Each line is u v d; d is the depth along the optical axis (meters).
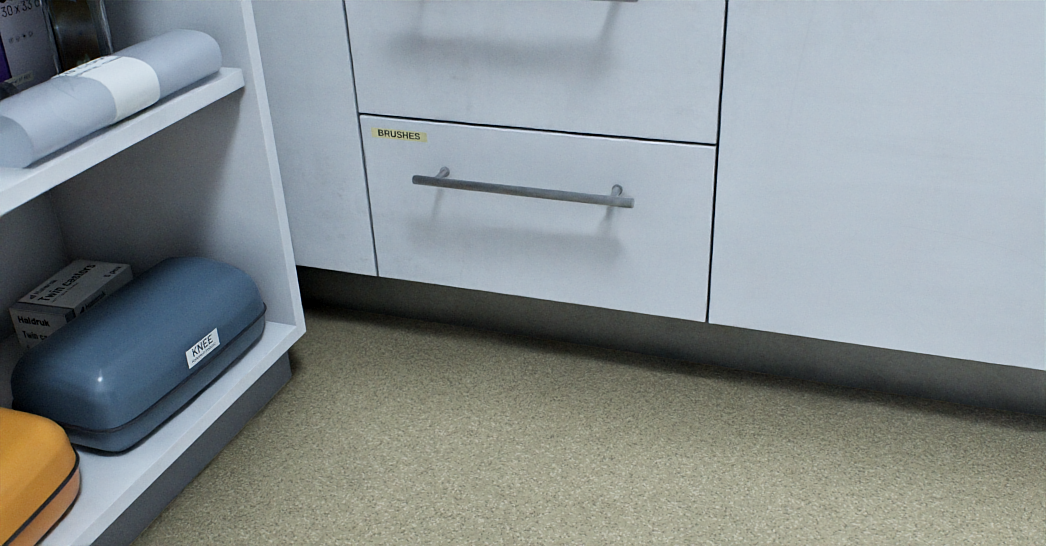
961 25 0.913
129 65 0.906
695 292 1.125
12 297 1.179
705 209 1.075
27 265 1.195
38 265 1.212
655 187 1.082
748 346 1.214
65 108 0.825
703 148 1.044
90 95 0.852
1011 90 0.925
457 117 1.121
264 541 0.991
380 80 1.131
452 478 1.066
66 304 1.107
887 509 1.007
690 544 0.970
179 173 1.136
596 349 1.283
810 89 0.982
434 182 1.126
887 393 1.182
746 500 1.023
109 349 0.968
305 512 1.026
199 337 1.041
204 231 1.164
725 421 1.141
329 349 1.302
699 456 1.087
